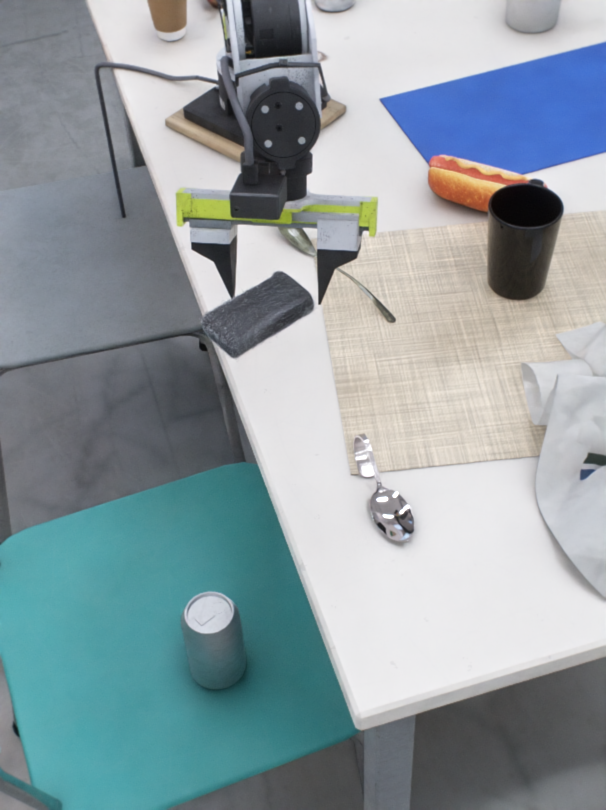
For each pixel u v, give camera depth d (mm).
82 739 1331
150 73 1716
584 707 1824
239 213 989
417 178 1530
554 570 1113
